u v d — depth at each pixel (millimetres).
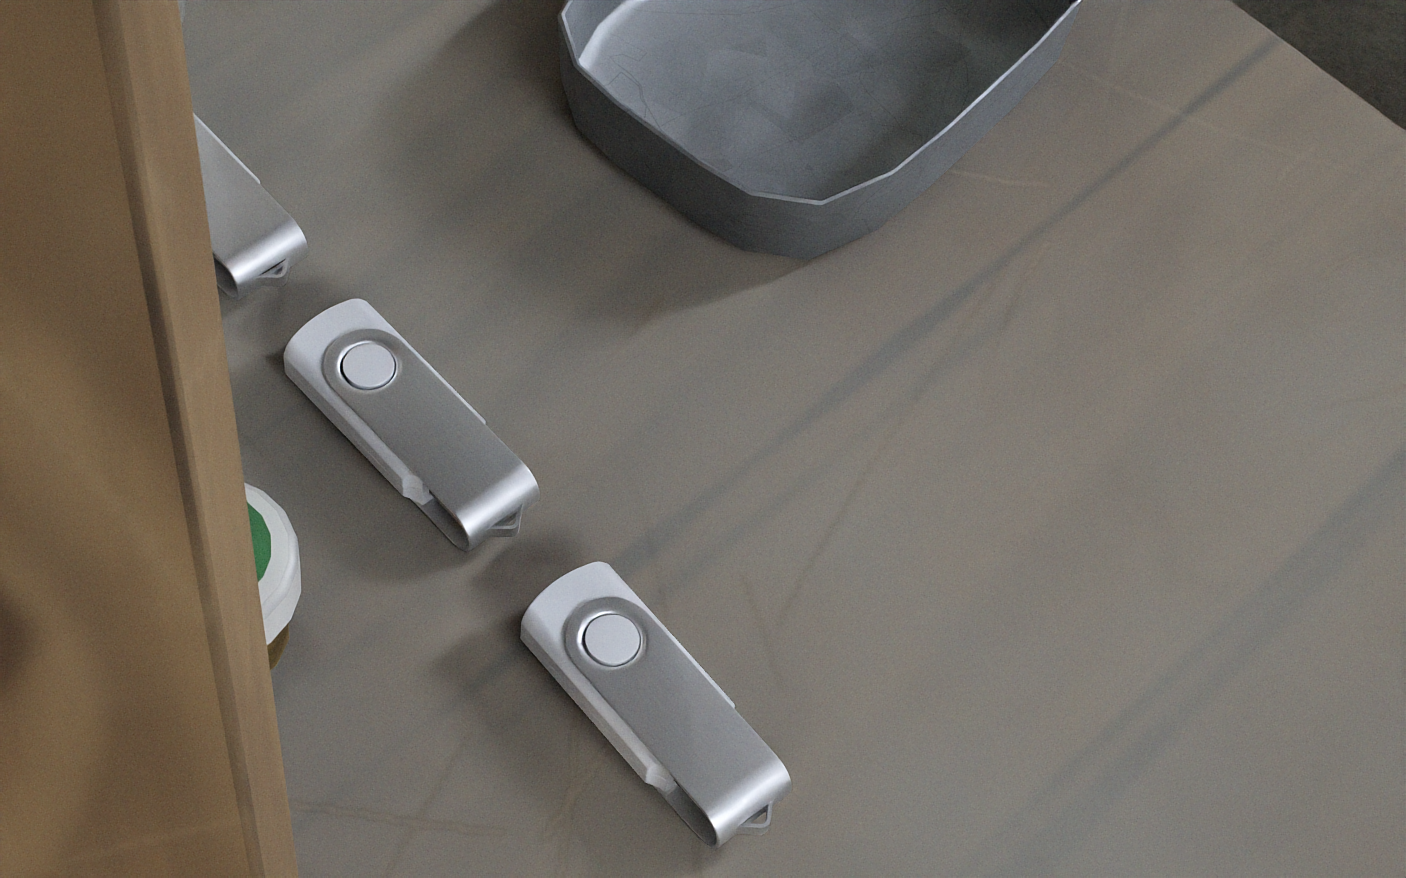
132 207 123
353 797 406
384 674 419
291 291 460
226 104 483
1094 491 449
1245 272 478
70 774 180
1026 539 442
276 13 496
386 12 498
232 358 451
